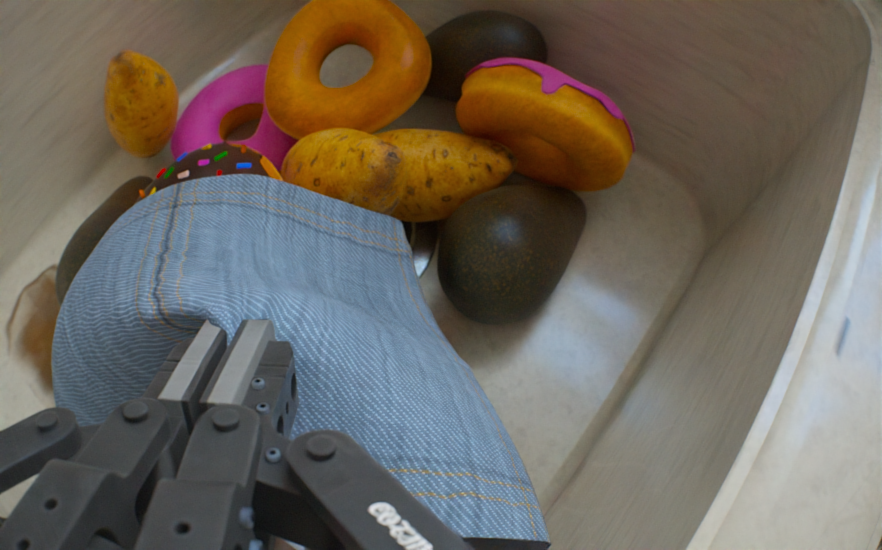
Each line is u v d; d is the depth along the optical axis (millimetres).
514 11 353
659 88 328
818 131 214
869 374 118
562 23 337
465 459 149
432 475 142
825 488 106
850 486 106
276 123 320
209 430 95
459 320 329
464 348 322
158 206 222
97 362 174
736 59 278
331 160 260
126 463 85
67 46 293
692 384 189
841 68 211
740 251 244
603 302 335
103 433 91
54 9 269
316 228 245
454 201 316
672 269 345
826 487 106
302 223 242
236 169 242
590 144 278
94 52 314
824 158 183
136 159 378
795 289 143
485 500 143
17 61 266
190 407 105
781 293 153
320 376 146
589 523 191
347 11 319
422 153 310
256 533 98
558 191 325
